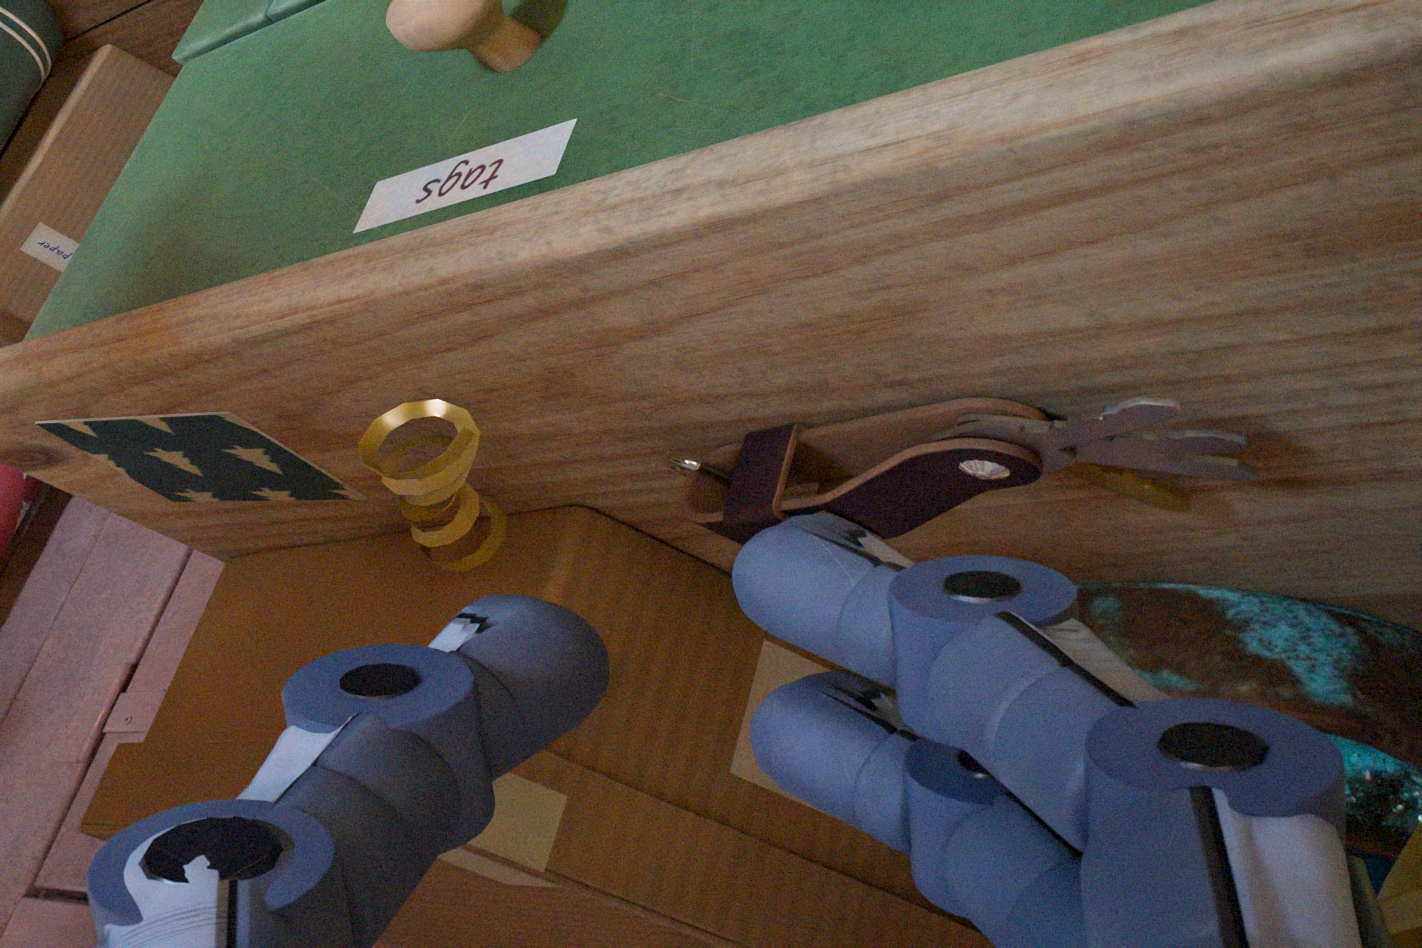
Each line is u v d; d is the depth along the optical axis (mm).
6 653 1492
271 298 485
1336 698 445
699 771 518
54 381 554
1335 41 290
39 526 1607
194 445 567
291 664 585
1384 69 288
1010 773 162
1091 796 150
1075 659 168
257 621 617
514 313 437
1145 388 394
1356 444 393
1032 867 171
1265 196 324
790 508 433
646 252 396
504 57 504
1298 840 138
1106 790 147
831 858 533
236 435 551
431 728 185
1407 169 308
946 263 370
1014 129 329
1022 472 407
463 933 589
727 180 377
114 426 570
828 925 518
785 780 202
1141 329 374
